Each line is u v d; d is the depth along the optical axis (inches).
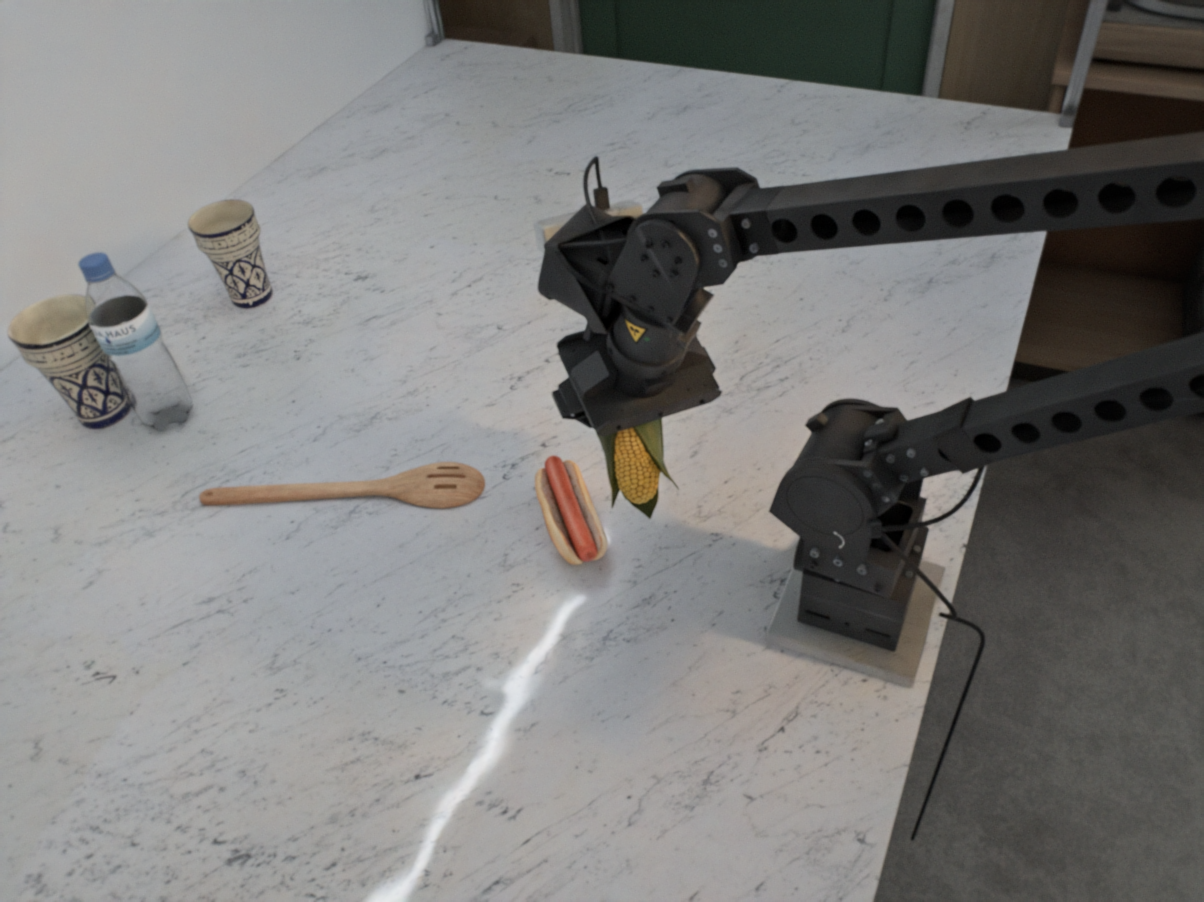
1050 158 20.49
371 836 28.93
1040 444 24.36
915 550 30.87
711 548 35.73
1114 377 22.58
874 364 42.25
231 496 38.91
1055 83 64.42
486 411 41.93
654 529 36.57
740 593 34.21
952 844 56.96
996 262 46.85
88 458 41.68
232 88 55.20
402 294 48.56
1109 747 60.42
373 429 41.65
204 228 47.12
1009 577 70.06
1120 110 78.72
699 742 30.32
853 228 22.97
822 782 29.10
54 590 36.58
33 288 47.06
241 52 55.13
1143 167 18.85
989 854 56.38
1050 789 58.83
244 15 54.63
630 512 37.25
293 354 45.76
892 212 22.18
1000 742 61.22
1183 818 56.96
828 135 56.81
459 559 36.23
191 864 28.70
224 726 31.93
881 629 30.92
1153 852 55.73
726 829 28.31
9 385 45.72
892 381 41.40
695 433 40.04
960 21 80.84
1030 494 75.41
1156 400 22.87
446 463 39.05
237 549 37.38
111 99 48.33
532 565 35.78
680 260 25.03
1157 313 83.69
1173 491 74.56
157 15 49.49
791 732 30.32
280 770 30.67
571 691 31.93
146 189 51.62
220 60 53.91
